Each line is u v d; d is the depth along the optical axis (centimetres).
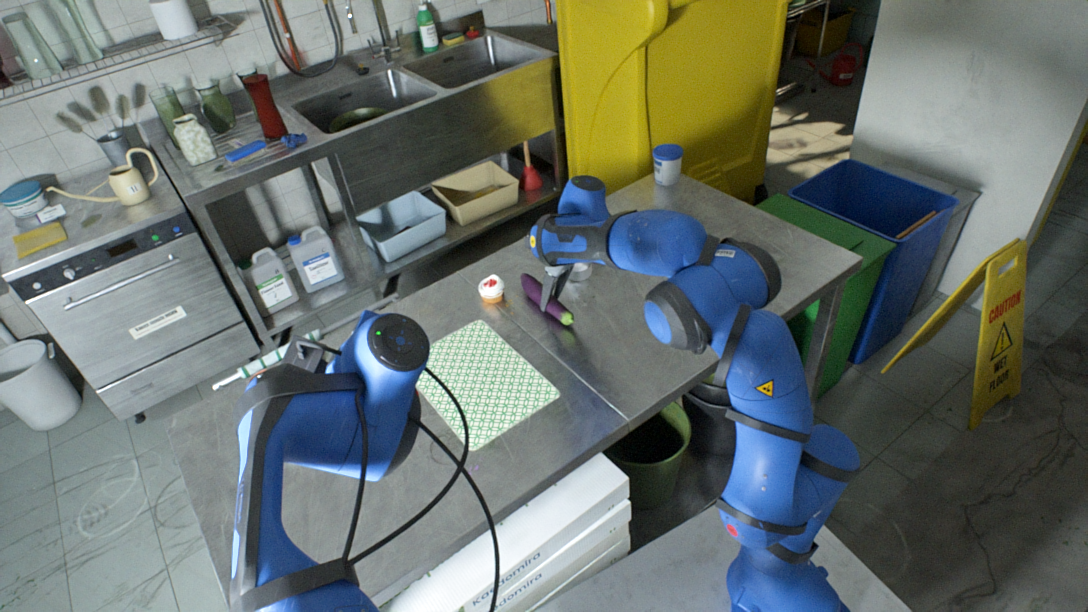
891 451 220.4
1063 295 266.5
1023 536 192.5
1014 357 221.8
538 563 147.3
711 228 180.8
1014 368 224.2
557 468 126.1
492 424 135.9
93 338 238.6
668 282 95.6
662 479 177.2
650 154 277.6
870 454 220.5
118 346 245.4
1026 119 220.6
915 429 225.9
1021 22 209.0
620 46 248.3
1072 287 269.4
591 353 149.0
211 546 121.6
